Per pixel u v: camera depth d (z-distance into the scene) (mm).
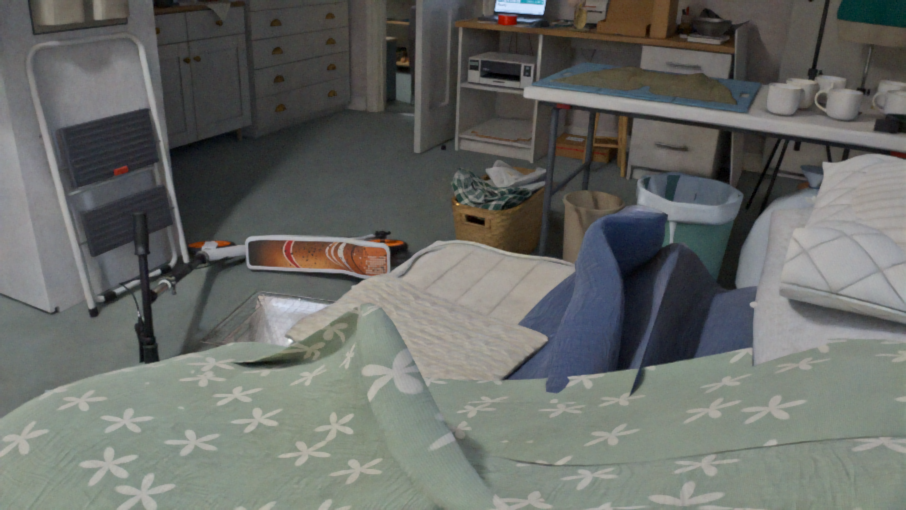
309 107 4742
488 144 4194
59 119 2163
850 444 427
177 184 3532
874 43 3173
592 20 3953
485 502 454
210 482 636
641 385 748
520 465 572
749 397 578
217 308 2374
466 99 4220
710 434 530
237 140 4321
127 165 2330
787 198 2275
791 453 441
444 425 530
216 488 627
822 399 516
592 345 872
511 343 978
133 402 735
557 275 1219
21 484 609
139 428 693
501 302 1122
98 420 693
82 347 2117
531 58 4094
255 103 4271
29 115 2070
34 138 2101
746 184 3843
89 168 2205
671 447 536
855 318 704
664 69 3539
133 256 2542
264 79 4286
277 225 3072
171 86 3672
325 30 4719
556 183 3737
